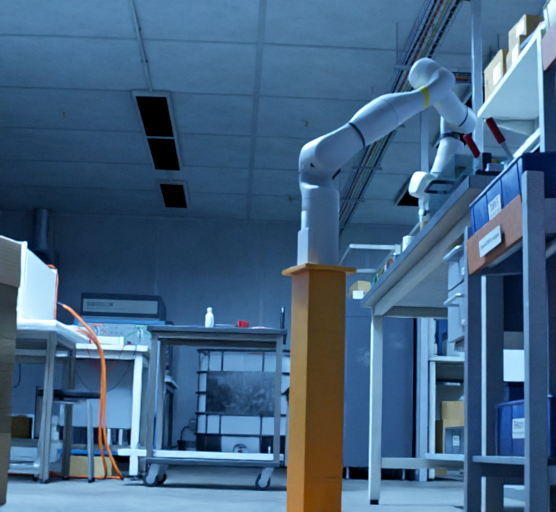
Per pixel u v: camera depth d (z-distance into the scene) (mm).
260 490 5118
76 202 12640
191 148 10223
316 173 2677
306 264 2547
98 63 7969
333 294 2585
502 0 6659
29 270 5142
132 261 13157
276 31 7283
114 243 13187
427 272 3141
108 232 13209
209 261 13217
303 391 2526
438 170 3120
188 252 13222
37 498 3703
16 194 12298
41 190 12073
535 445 1636
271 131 9611
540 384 1655
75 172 11230
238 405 10746
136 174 11258
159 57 7824
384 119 2728
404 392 7356
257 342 5628
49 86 8507
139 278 13122
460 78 7268
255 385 10752
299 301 2602
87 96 8742
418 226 7984
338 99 8673
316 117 9171
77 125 9554
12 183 11772
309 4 6819
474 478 2064
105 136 9883
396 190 11668
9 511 2978
